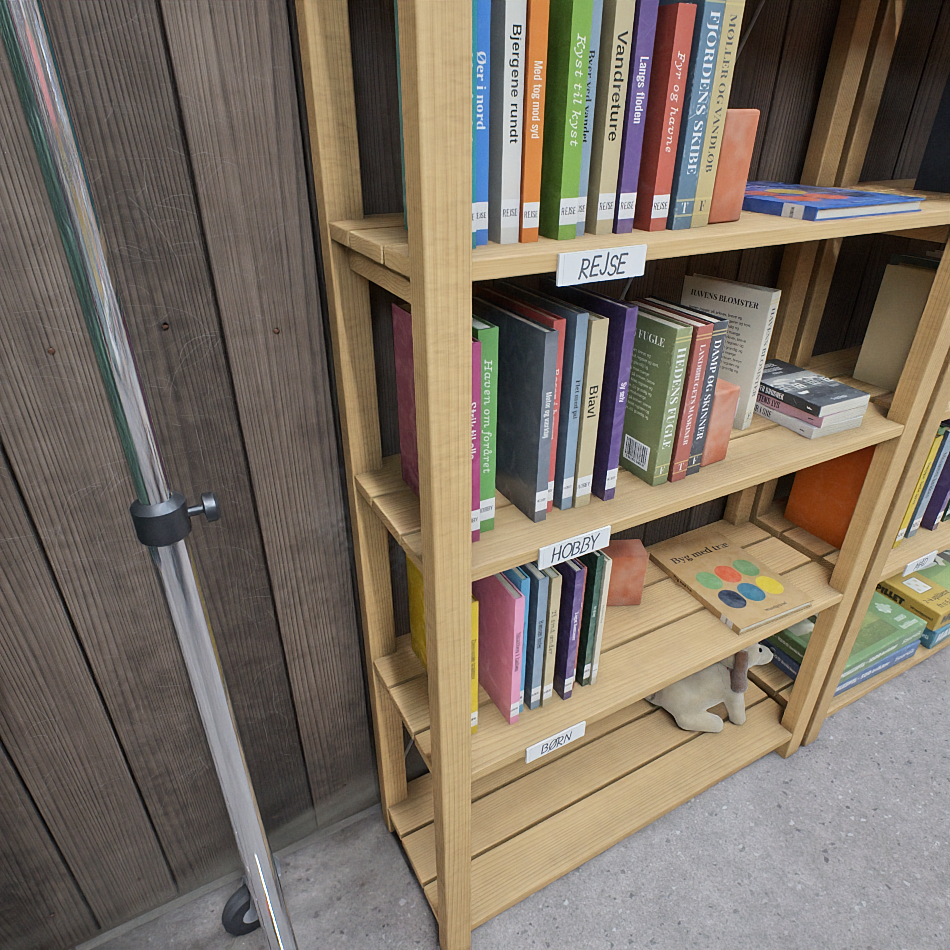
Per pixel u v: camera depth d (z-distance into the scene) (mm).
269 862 740
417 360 576
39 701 854
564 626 914
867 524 1114
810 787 1356
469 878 977
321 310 810
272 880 753
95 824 984
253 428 831
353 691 1124
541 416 705
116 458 767
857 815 1303
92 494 771
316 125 668
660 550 1277
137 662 898
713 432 872
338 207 711
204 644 567
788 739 1377
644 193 661
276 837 1194
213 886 1177
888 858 1228
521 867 1131
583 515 789
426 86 459
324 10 626
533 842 1170
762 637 1105
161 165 663
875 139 1152
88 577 812
